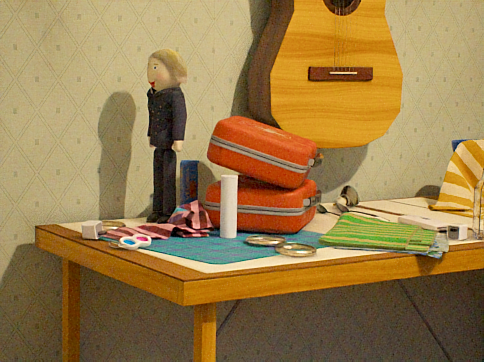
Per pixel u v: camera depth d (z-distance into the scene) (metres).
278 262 1.841
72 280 2.163
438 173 2.769
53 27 2.180
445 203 2.467
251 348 2.519
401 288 2.744
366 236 2.003
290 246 1.949
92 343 2.301
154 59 2.162
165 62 2.151
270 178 2.065
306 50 2.359
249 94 2.391
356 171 2.628
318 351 2.625
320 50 2.379
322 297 2.614
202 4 2.355
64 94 2.207
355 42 2.427
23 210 2.188
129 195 2.310
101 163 2.268
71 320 2.171
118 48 2.260
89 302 2.287
